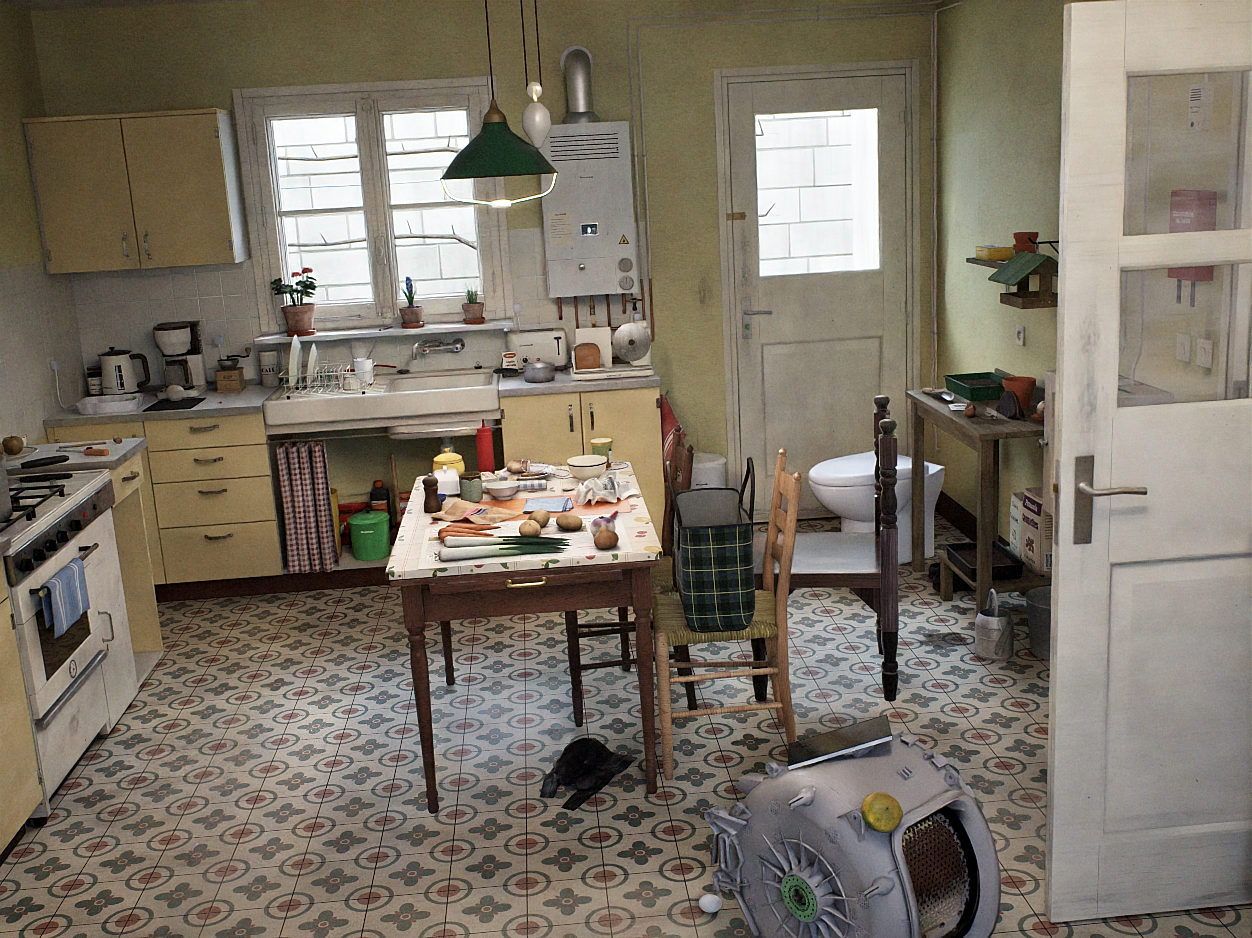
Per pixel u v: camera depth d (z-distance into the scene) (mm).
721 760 3927
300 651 5027
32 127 5424
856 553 4376
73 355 5837
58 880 3455
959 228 5801
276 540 5630
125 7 5636
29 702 3656
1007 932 2998
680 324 6146
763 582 4060
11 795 3488
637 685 4522
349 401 5500
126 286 5901
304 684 4697
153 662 4865
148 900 3333
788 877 2714
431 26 5756
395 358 6074
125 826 3726
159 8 5649
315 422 5519
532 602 3585
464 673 4716
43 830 3730
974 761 3832
